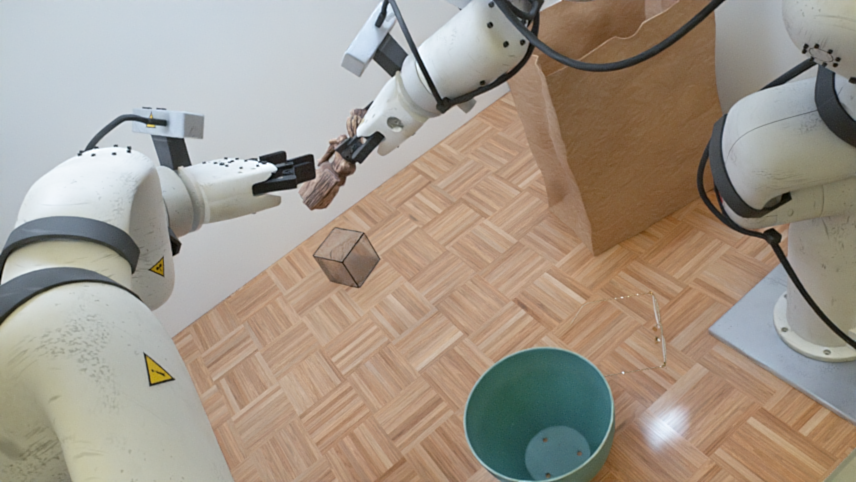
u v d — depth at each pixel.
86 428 0.257
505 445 0.852
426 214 1.296
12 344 0.276
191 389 0.320
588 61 0.840
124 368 0.285
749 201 0.607
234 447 1.056
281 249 1.359
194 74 1.112
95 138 0.611
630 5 0.999
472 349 1.022
